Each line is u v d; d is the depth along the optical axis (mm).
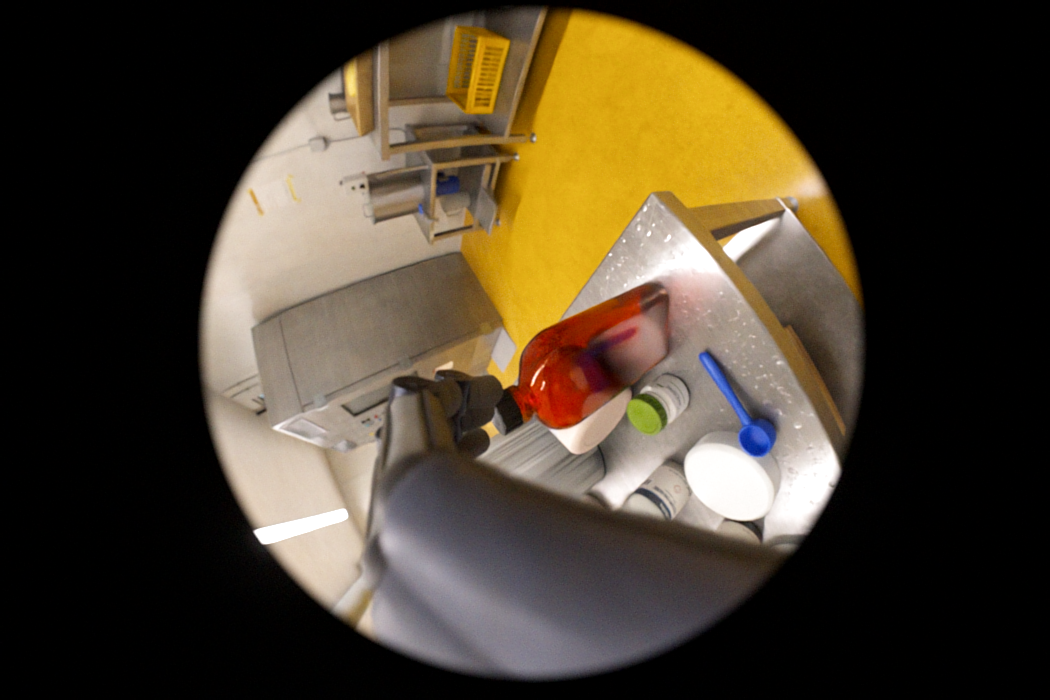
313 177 1453
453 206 2421
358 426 2795
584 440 344
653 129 938
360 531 4700
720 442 264
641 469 429
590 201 1359
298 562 2245
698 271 245
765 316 219
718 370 255
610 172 1191
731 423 269
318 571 2512
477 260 2726
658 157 980
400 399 64
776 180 680
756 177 728
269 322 2027
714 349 260
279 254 1721
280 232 1593
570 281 1737
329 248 2001
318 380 1991
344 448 3189
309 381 1962
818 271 536
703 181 884
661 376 320
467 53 1152
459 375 91
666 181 1001
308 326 2139
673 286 274
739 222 346
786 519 232
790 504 226
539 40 1099
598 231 1401
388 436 54
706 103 734
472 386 93
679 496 319
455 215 2533
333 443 2805
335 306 2294
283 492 2789
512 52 1025
